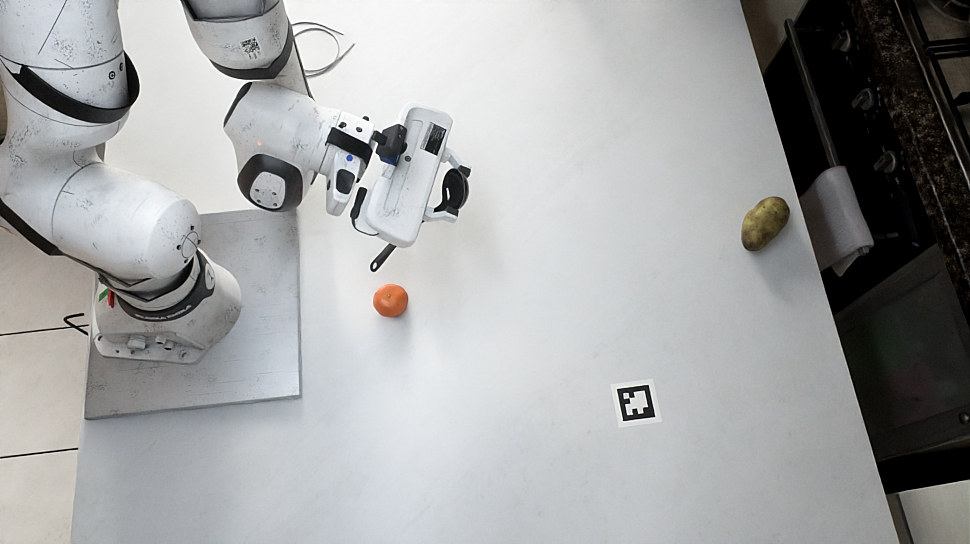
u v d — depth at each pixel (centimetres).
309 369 112.8
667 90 131.4
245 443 108.7
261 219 120.1
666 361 113.4
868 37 131.7
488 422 109.9
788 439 109.1
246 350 112.1
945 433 125.6
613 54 134.2
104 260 79.5
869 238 135.2
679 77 132.4
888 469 151.3
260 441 108.8
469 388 111.8
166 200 79.9
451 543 103.7
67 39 67.1
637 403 111.0
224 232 119.3
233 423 109.7
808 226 150.9
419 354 113.7
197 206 122.8
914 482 185.0
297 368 111.1
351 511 105.3
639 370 112.9
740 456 108.2
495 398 111.2
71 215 78.1
